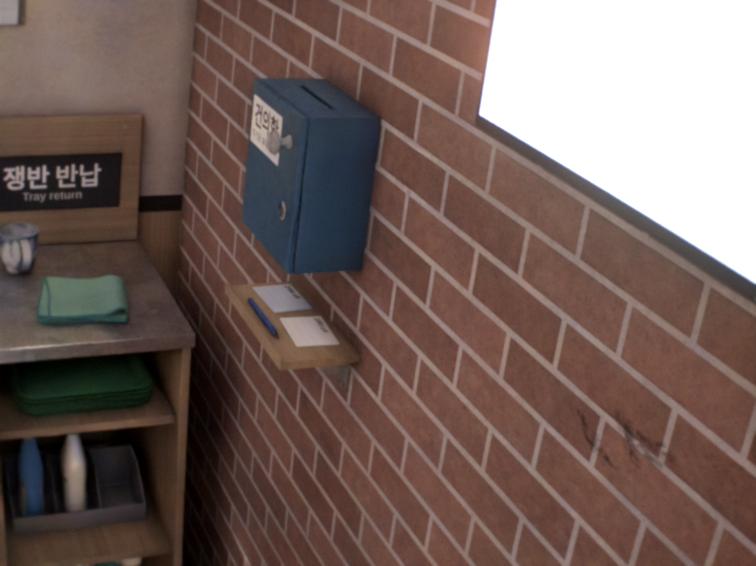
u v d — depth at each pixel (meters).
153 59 2.447
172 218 2.624
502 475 1.370
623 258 1.128
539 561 1.303
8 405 2.219
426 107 1.491
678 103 0.932
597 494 1.191
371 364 1.700
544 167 1.127
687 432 1.052
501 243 1.341
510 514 1.357
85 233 2.521
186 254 2.609
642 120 0.978
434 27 1.456
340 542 1.860
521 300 1.308
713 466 1.020
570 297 1.217
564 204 1.217
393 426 1.644
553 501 1.269
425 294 1.526
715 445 1.016
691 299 1.037
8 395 2.254
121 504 2.521
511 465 1.349
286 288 1.925
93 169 2.464
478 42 1.358
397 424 1.631
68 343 2.082
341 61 1.734
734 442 0.992
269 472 2.167
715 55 0.886
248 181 1.792
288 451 2.060
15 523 2.348
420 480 1.574
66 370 2.311
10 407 2.213
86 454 2.524
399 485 1.638
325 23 1.783
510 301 1.330
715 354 1.011
